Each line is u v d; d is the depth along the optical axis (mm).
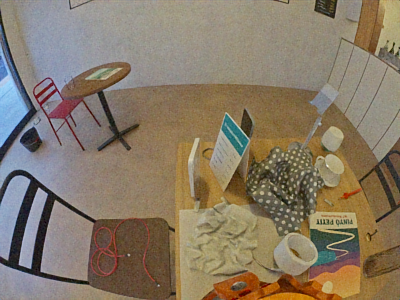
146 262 531
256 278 184
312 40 1869
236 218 395
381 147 1293
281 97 2275
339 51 1862
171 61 2234
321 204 402
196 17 1774
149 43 2008
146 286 458
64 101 1481
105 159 1470
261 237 357
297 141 594
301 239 307
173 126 1795
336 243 302
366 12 967
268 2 1556
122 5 1547
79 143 1484
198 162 416
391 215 811
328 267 260
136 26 1803
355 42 1441
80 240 904
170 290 454
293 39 1912
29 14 1139
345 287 199
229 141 395
